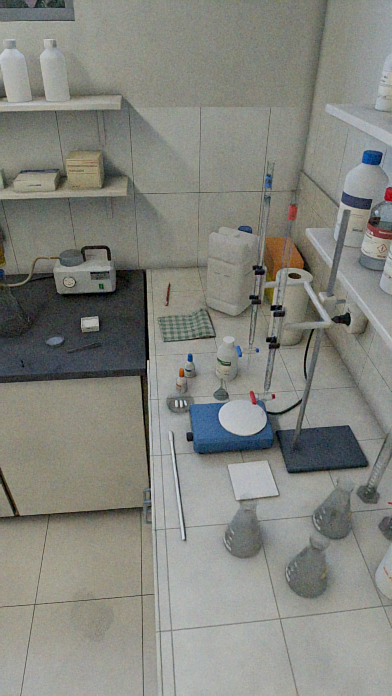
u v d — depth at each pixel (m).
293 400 1.263
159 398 1.264
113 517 1.927
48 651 1.509
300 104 1.560
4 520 1.905
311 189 1.593
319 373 1.358
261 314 1.618
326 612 0.812
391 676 0.729
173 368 1.370
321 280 1.548
